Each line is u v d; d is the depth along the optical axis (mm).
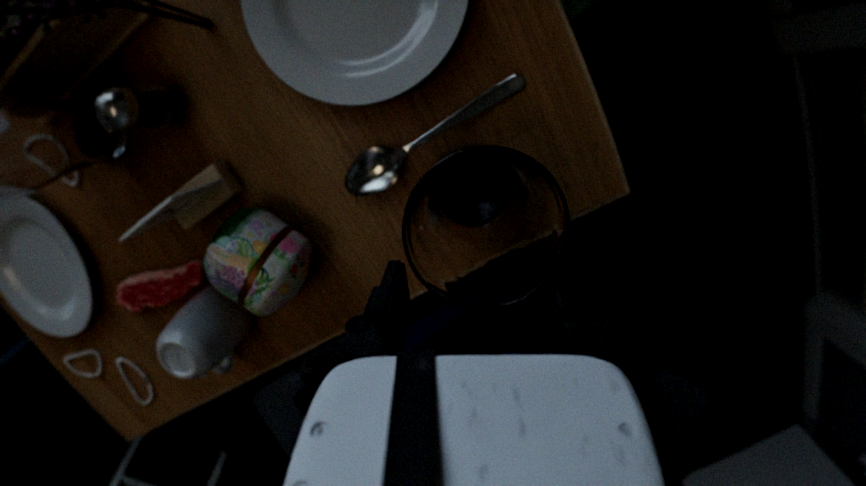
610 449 87
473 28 286
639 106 950
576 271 1178
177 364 329
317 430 101
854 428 1132
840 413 1199
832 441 1215
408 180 345
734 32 841
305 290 397
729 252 1139
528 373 110
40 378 1429
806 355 1312
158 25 274
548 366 112
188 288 386
